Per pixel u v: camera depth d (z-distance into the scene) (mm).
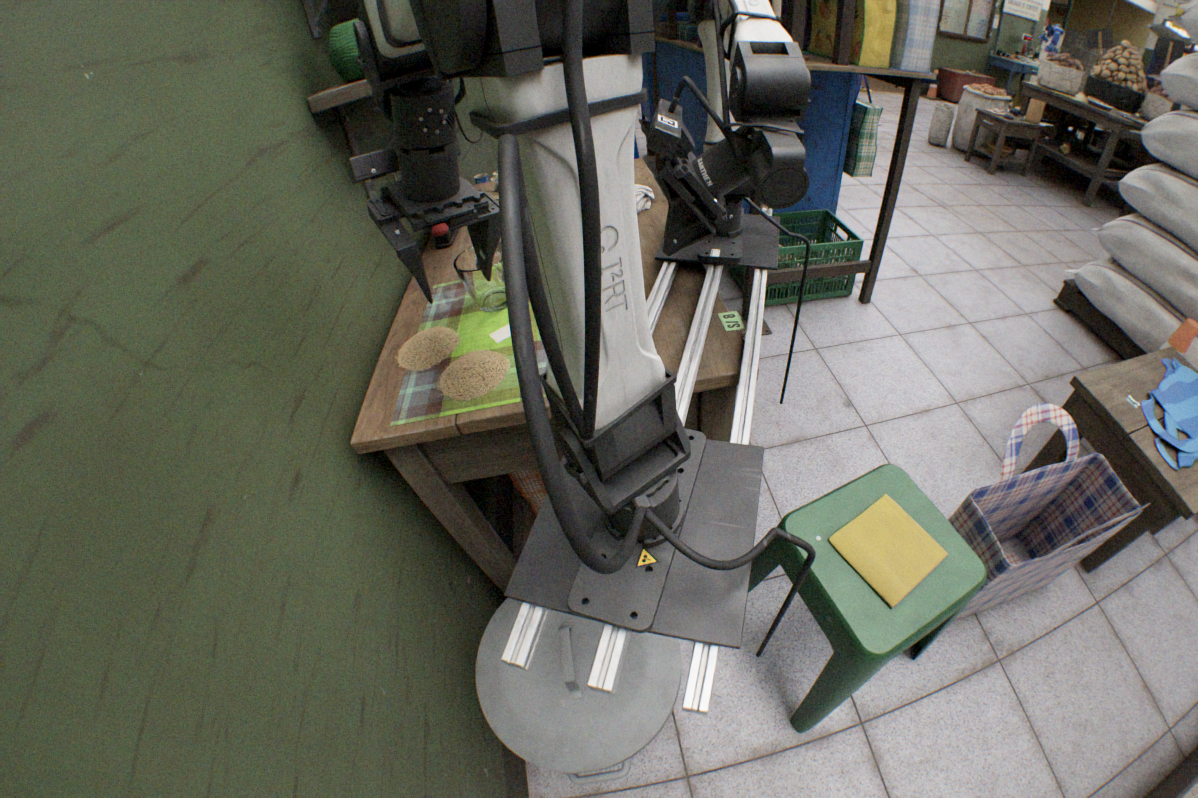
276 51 378
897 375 1593
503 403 537
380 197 409
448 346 612
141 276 226
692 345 573
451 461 605
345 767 329
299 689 313
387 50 248
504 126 143
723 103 442
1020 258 2242
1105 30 2652
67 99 143
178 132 252
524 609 344
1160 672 762
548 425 144
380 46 246
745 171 493
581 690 602
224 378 314
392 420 524
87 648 139
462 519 693
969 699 835
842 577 653
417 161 353
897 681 890
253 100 349
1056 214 2770
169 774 158
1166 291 1282
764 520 1218
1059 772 675
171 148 247
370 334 615
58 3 114
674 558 368
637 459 346
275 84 385
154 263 239
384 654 472
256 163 364
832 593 636
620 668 322
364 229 622
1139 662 797
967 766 732
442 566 716
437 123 336
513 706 587
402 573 576
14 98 105
